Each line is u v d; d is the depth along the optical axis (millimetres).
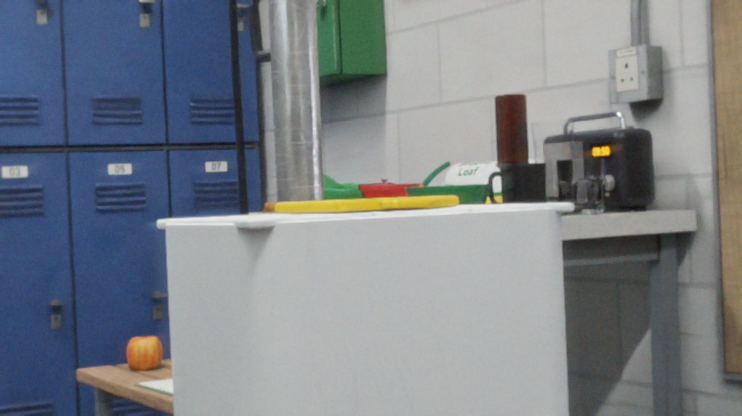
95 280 3515
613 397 2488
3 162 3387
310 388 709
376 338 732
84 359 3495
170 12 3636
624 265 2444
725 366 2209
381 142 3223
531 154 2684
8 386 3388
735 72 2158
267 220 699
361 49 3143
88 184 3506
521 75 2702
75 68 3491
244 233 704
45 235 3444
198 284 752
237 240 707
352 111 3346
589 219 2131
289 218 706
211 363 740
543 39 2632
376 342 732
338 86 3407
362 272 727
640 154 2257
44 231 3442
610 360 2491
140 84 3588
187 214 3659
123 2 3564
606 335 2499
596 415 2535
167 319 3622
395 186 2847
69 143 3480
